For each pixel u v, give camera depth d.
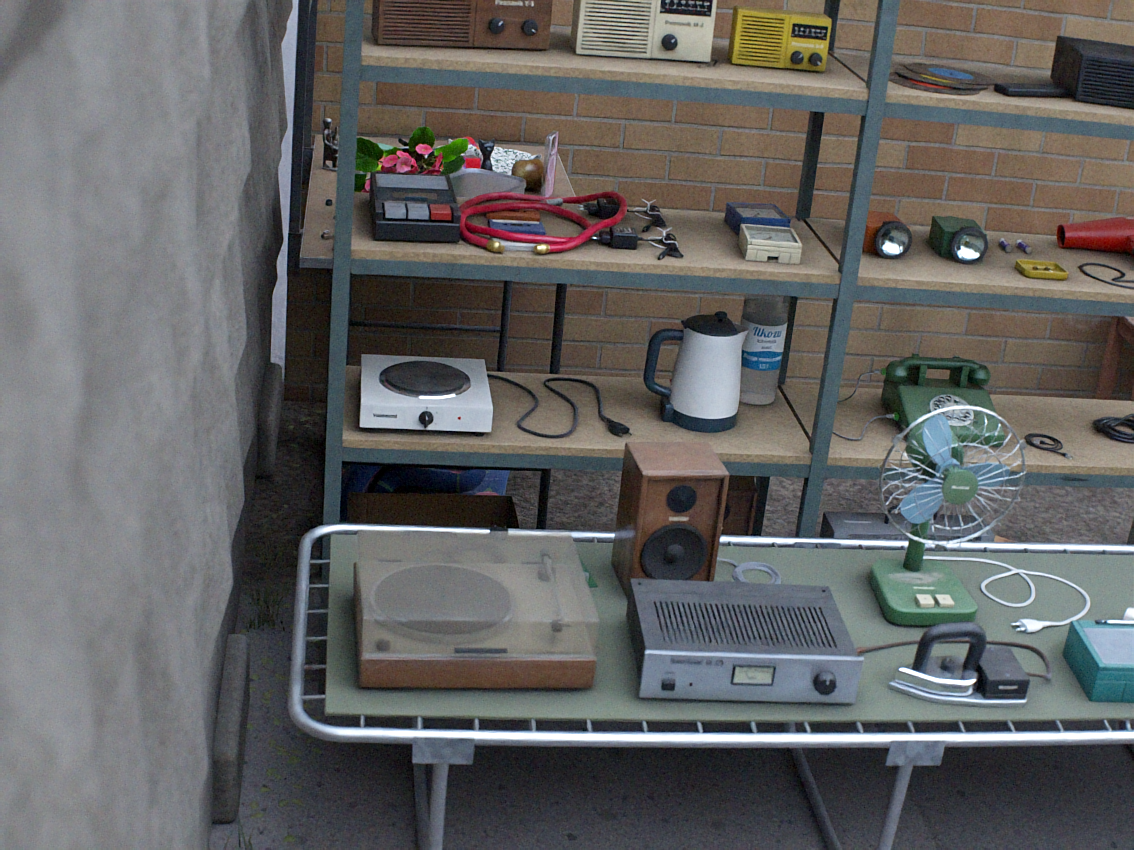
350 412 3.097
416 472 3.813
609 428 3.123
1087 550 3.172
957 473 2.718
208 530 2.437
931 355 4.662
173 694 1.729
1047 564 3.084
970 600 2.852
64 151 1.013
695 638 2.560
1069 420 3.392
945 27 4.273
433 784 2.469
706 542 2.818
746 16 2.882
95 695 1.280
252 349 3.310
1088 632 2.712
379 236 2.887
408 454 3.015
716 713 2.525
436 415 3.013
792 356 4.618
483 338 4.500
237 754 2.772
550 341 4.524
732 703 2.555
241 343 2.731
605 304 4.497
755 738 2.475
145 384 1.516
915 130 4.383
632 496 2.793
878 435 3.225
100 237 1.167
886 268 3.024
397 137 4.247
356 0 2.667
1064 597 2.967
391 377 3.083
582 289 4.472
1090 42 3.061
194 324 1.863
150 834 1.502
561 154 4.312
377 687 2.506
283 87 4.079
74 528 1.147
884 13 2.767
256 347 3.338
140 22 1.364
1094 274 3.131
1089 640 2.686
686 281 2.934
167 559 1.779
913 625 2.816
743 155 4.364
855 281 2.964
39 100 0.954
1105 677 2.619
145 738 1.647
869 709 2.570
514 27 2.824
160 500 1.606
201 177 2.131
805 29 2.884
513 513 3.379
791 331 3.381
